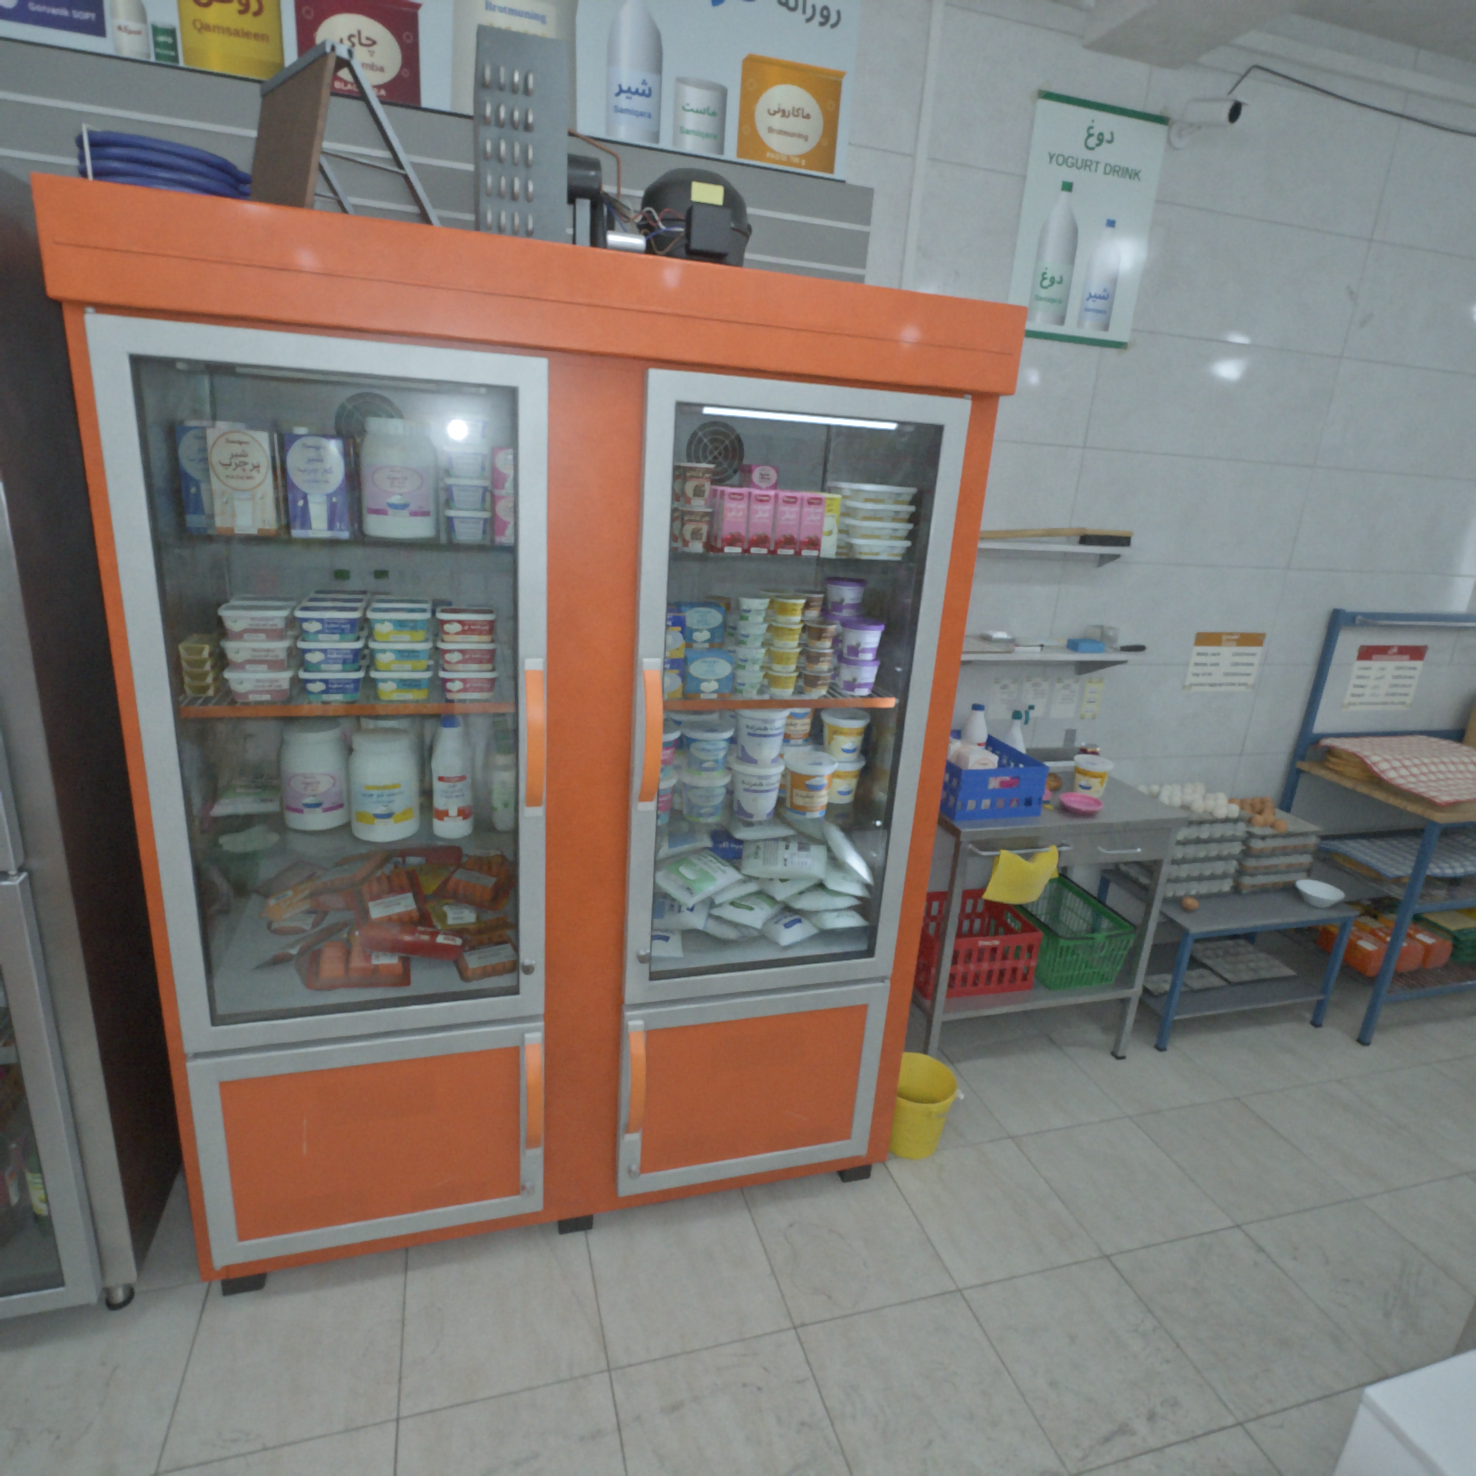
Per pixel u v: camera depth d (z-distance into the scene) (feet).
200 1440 5.354
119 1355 5.805
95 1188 5.662
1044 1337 6.367
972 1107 8.631
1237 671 10.225
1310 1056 9.792
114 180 4.151
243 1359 5.836
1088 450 8.826
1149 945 9.104
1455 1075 9.639
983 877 10.105
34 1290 5.614
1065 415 8.640
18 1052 5.128
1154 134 8.031
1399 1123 8.827
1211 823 9.723
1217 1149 8.307
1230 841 9.886
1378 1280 7.024
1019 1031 9.870
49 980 5.197
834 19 7.025
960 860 8.085
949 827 8.116
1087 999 9.075
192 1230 6.739
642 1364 5.981
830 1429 5.659
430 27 6.319
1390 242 9.075
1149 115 7.965
